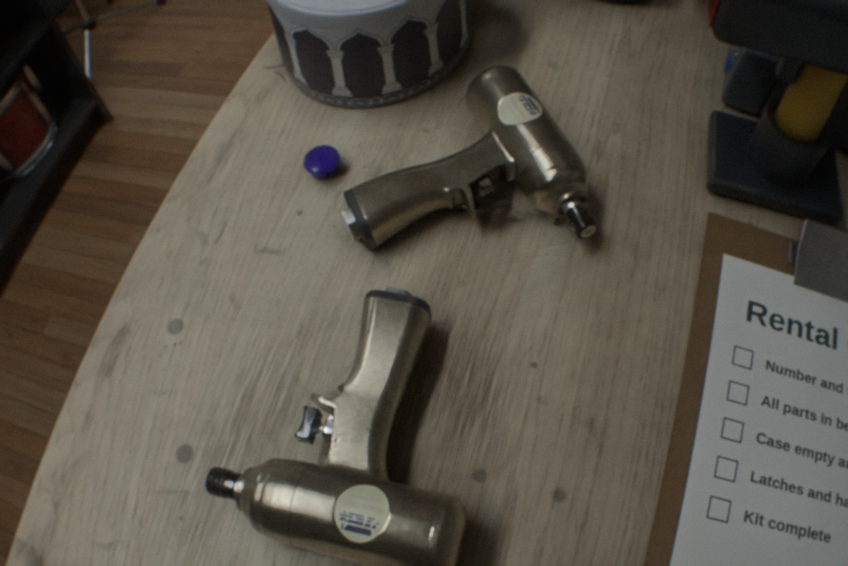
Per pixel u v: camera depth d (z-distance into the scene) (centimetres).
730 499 37.3
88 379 38.3
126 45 165.7
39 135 133.1
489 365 39.9
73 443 36.8
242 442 37.5
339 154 43.7
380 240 41.1
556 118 47.2
